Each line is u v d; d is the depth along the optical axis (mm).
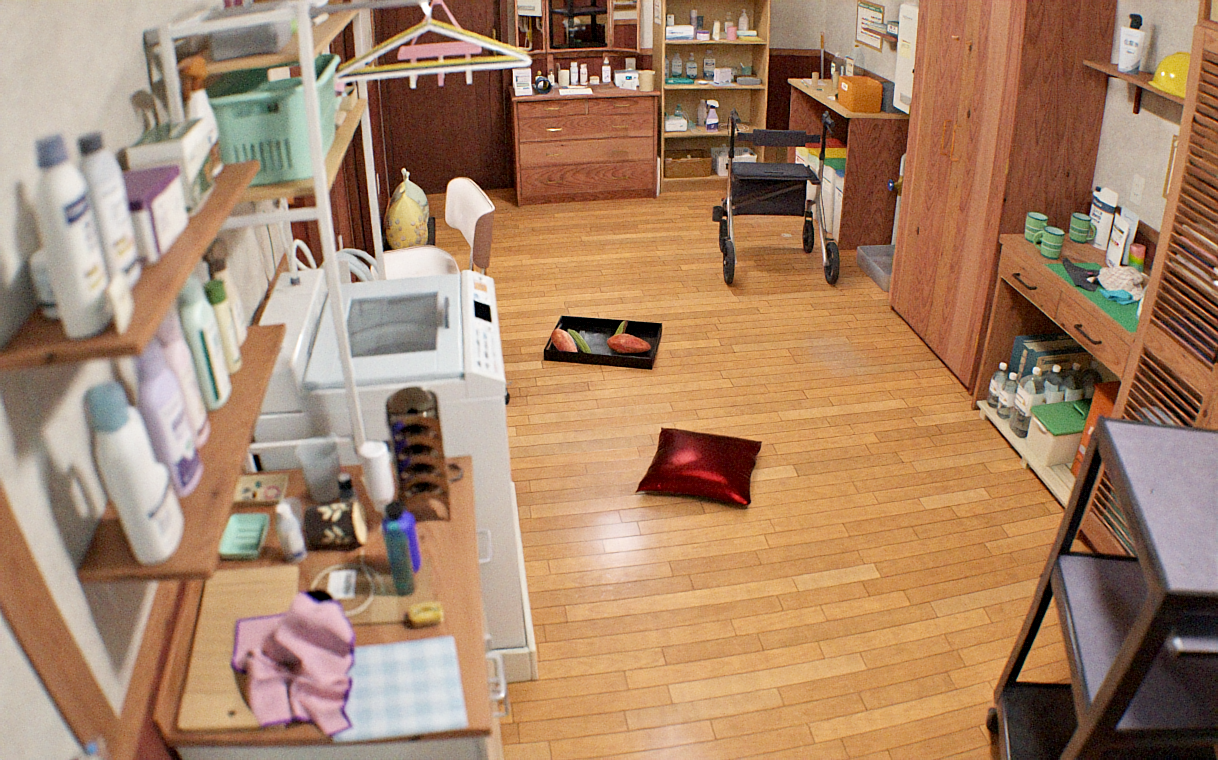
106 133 1283
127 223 1044
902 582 2774
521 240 5379
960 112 3529
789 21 5923
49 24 1034
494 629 2372
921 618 2625
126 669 1197
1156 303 2359
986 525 3001
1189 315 2200
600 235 5433
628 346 4072
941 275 3902
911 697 2349
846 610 2678
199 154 1336
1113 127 3110
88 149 958
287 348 1964
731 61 6001
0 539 863
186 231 1240
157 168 1207
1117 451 1583
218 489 1260
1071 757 1481
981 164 3426
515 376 3965
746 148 6307
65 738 947
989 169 3369
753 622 2653
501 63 1708
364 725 1317
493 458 2085
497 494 2140
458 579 1631
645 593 2779
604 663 2523
